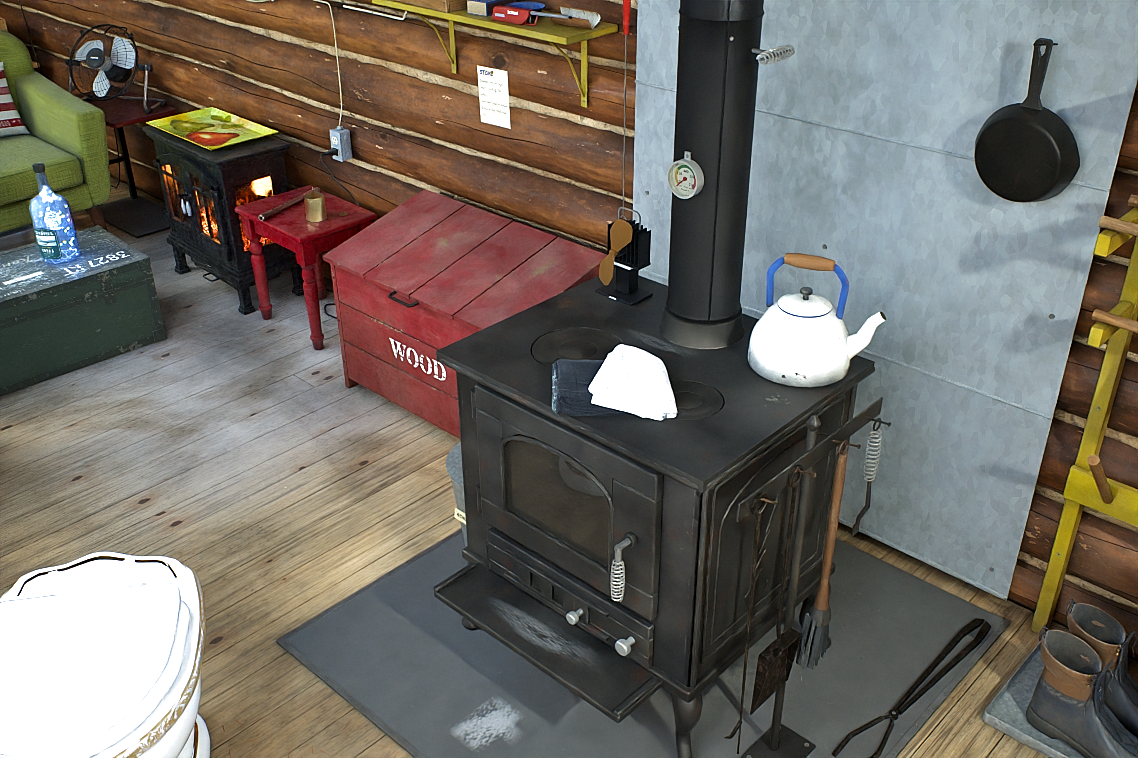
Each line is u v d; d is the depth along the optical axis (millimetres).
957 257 2414
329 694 2483
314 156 4163
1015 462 2504
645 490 1996
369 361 3507
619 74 2987
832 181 2560
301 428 3451
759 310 2854
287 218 3797
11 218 4262
